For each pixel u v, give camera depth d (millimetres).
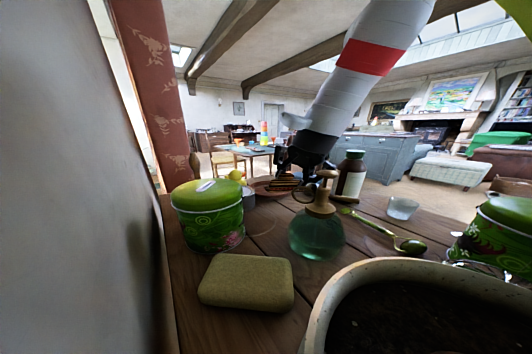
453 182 2025
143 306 156
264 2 1562
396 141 1962
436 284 97
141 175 416
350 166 357
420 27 172
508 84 3928
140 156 527
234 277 178
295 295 185
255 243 269
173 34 2437
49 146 93
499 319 84
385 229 300
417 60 3529
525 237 161
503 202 189
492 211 185
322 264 226
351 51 197
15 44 92
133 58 430
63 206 89
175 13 1983
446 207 1612
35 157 80
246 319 163
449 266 94
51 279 68
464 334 79
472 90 4027
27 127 81
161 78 482
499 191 1928
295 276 208
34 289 59
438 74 4397
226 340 147
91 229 109
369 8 172
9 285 52
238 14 1773
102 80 304
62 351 62
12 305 51
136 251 187
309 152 315
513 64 3536
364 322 82
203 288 167
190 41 2643
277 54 3158
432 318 86
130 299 134
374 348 73
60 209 86
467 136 4258
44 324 59
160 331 182
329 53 2697
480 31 2822
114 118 303
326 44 2657
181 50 3424
